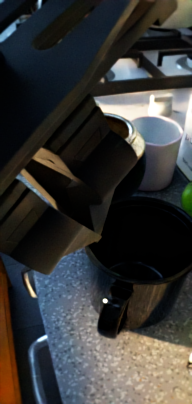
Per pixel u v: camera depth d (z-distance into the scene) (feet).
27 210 0.302
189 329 0.988
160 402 0.839
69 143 0.300
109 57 0.287
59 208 0.506
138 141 1.013
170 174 1.366
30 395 3.410
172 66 2.286
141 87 1.937
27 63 0.228
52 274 1.128
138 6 0.296
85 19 0.233
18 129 0.204
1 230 0.287
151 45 2.432
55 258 0.331
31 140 0.202
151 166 1.292
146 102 1.903
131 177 1.016
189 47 2.514
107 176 0.338
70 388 0.868
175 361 0.920
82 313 1.029
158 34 2.705
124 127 1.072
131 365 0.914
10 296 4.272
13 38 0.245
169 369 0.904
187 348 0.946
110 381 0.882
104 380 0.884
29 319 4.053
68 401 0.843
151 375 0.893
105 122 0.328
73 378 0.888
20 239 0.317
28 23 0.249
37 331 3.944
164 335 0.977
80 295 1.073
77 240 0.441
